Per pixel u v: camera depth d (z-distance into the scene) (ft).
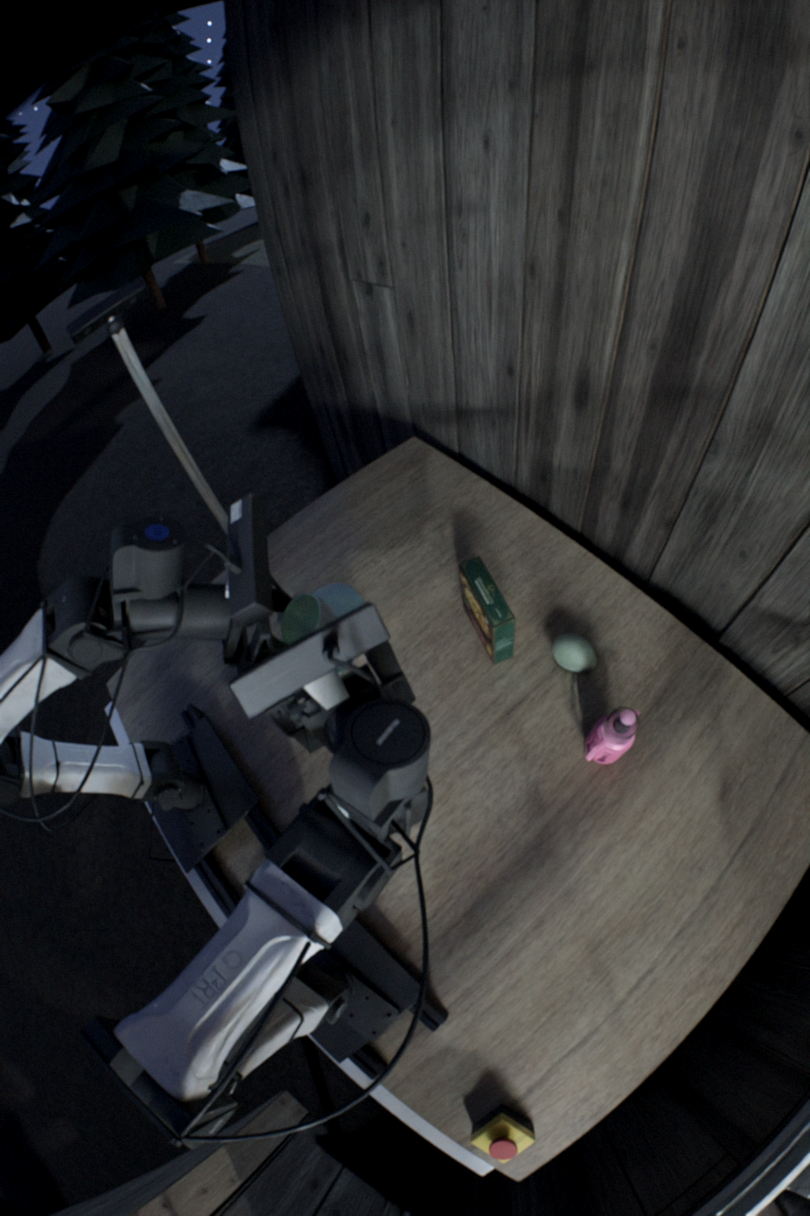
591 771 2.301
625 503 2.674
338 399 4.338
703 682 2.526
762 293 1.194
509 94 0.912
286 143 1.615
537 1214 1.508
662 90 0.646
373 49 0.739
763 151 0.685
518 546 2.906
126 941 3.598
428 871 2.066
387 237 2.114
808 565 1.954
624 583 2.804
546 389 2.417
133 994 3.293
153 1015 0.529
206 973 0.643
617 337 1.846
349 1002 1.632
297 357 4.235
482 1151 1.384
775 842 2.122
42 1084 2.010
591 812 2.210
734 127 0.657
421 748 0.936
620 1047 1.673
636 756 2.337
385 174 1.639
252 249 16.641
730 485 2.014
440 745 2.343
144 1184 1.152
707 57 0.414
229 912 1.813
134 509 6.594
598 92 0.765
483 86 0.902
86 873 3.884
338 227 2.239
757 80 0.416
